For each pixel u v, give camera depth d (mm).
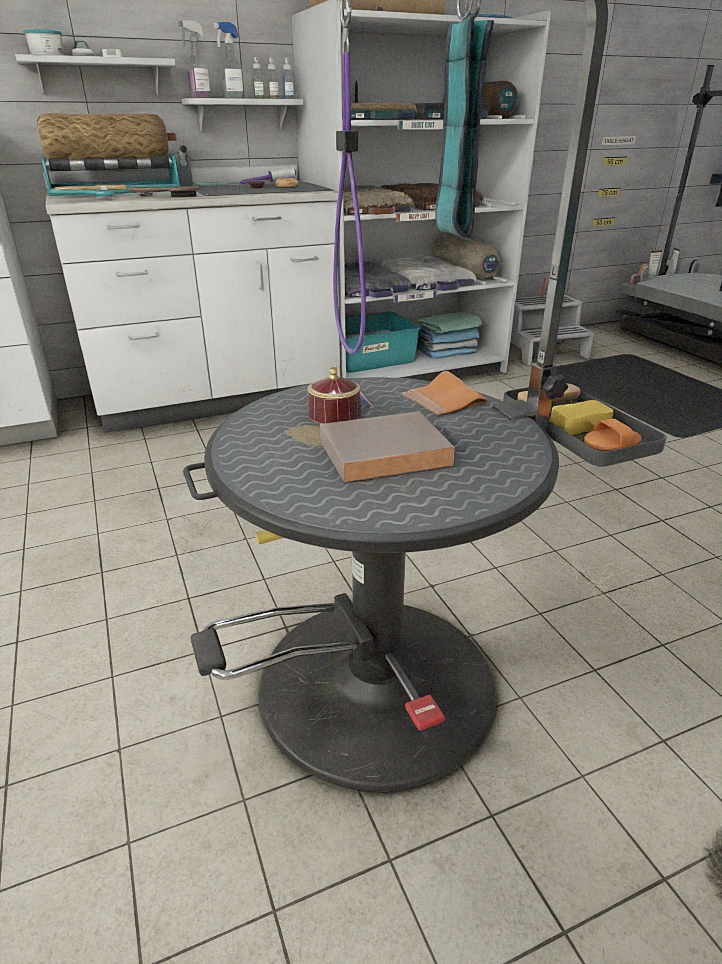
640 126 3297
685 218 3698
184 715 1336
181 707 1354
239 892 1033
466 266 2898
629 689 1395
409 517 869
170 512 2016
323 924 992
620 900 1022
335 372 1119
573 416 1201
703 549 1841
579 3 2879
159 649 1501
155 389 2444
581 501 2070
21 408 2322
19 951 962
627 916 1002
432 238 3128
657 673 1434
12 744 1276
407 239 3080
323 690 1341
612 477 2206
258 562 1791
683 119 3378
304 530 851
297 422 1137
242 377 2559
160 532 1920
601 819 1139
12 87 2249
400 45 2661
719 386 2937
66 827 1128
